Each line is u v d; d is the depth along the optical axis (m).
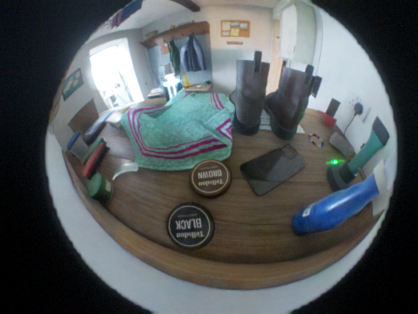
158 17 0.751
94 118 0.516
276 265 0.094
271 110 0.327
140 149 0.227
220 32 1.220
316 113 0.422
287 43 0.512
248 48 1.411
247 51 1.462
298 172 0.221
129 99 1.974
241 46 1.403
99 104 0.951
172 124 0.261
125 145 0.298
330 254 0.059
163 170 0.236
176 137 0.234
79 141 0.233
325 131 0.326
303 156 0.250
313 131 0.322
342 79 0.253
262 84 0.188
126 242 0.078
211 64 1.754
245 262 0.117
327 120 0.323
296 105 0.195
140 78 1.684
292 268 0.069
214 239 0.146
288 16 0.287
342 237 0.092
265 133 0.310
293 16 0.236
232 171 0.232
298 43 0.391
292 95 0.191
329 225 0.072
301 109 0.198
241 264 0.113
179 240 0.125
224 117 0.297
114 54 0.966
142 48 1.319
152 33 1.016
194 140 0.244
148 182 0.215
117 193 0.188
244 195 0.197
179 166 0.238
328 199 0.093
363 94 0.145
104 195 0.158
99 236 0.055
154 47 1.398
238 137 0.300
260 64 0.153
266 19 0.846
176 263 0.081
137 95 1.908
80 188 0.118
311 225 0.099
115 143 0.310
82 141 0.255
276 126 0.273
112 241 0.070
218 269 0.088
